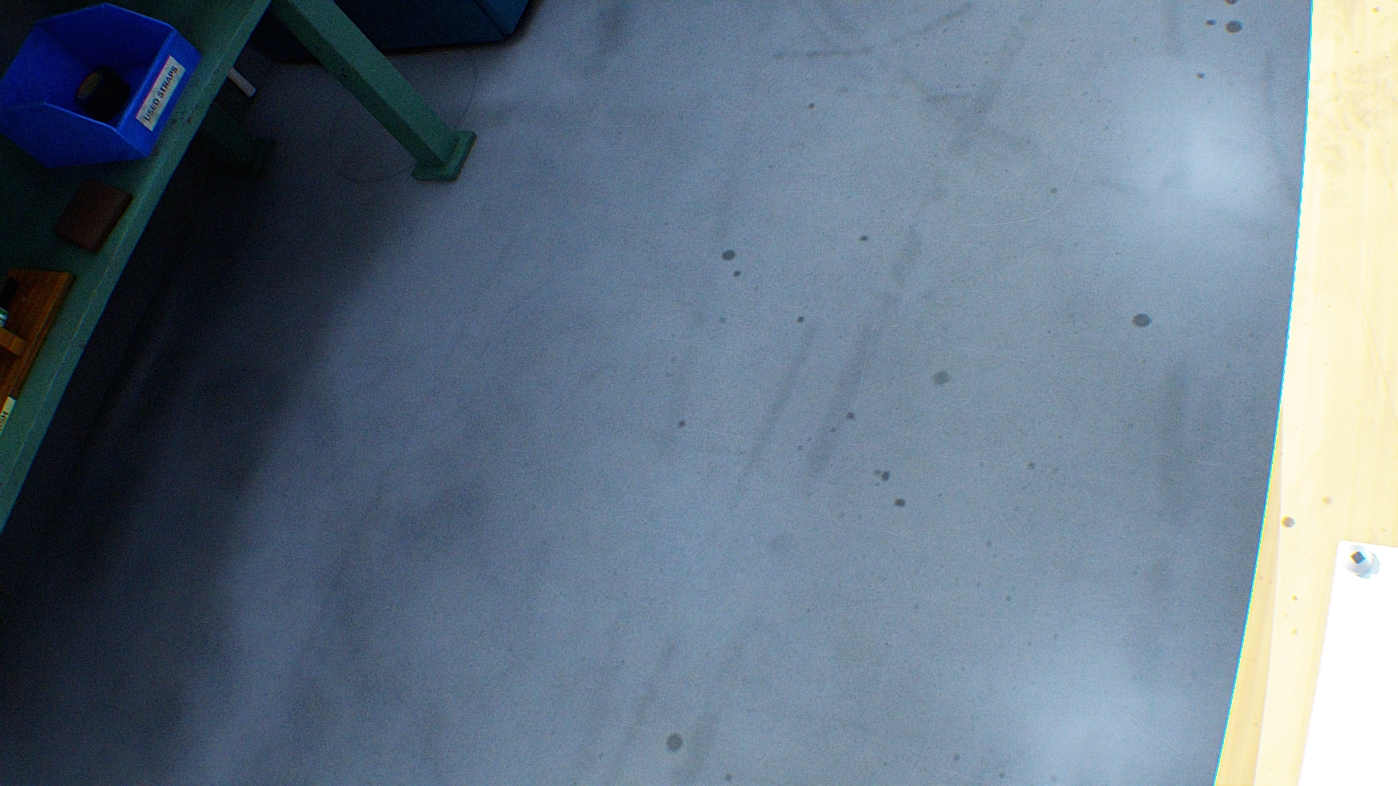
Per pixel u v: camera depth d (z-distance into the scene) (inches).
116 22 50.34
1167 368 44.17
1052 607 42.02
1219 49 49.37
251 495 60.95
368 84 59.01
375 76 59.30
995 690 41.52
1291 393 8.49
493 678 50.07
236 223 72.37
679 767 44.99
